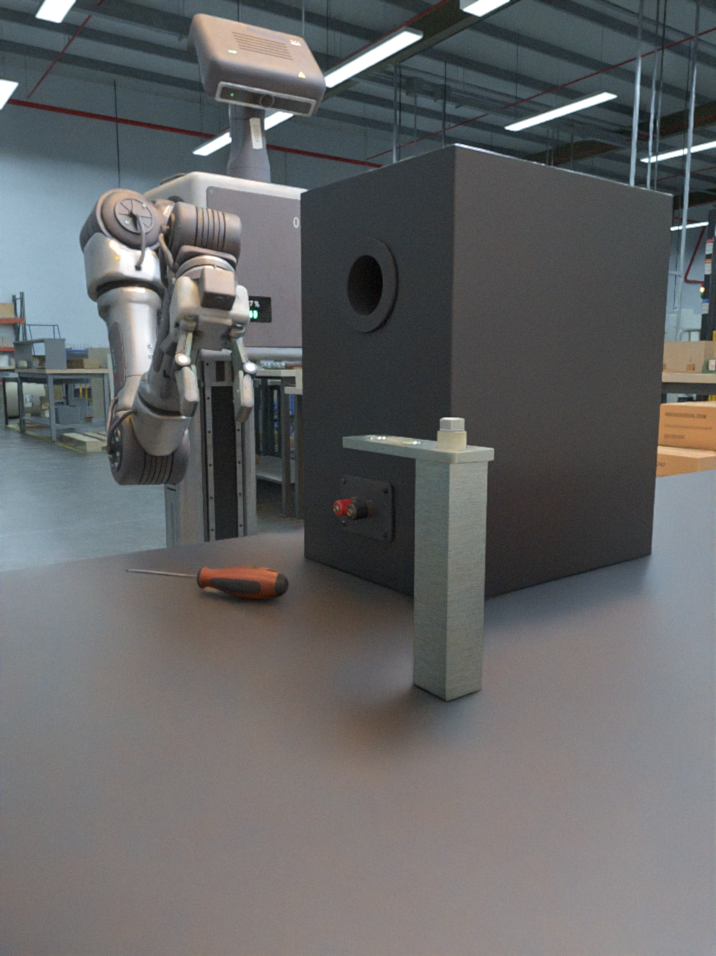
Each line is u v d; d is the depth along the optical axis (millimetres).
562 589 640
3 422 12104
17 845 302
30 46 15511
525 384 610
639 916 263
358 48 15678
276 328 1204
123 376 1016
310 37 15144
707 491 1121
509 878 282
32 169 17086
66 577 676
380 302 611
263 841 304
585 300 643
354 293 649
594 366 662
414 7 13528
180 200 1122
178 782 347
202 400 1358
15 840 305
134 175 18354
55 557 3760
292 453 6500
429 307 571
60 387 15057
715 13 13665
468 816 321
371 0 13593
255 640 523
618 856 295
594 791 339
